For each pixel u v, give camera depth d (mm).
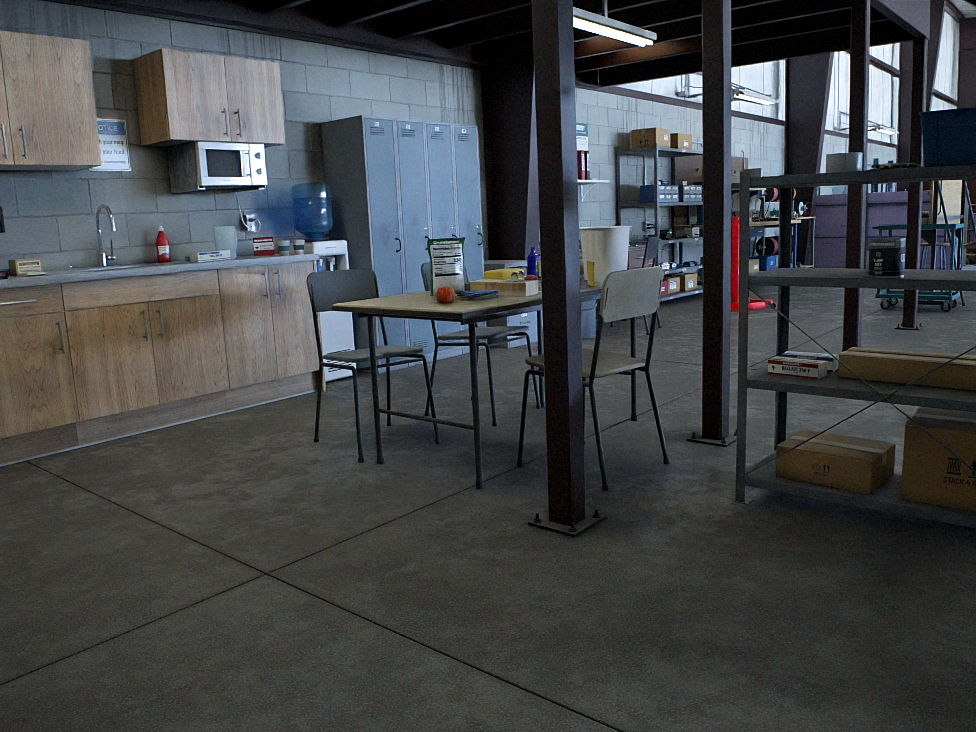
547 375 2658
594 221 8507
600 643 1970
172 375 4332
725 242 3482
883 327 6794
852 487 2650
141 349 4182
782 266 3044
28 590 2387
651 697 1735
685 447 3587
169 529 2868
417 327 5936
